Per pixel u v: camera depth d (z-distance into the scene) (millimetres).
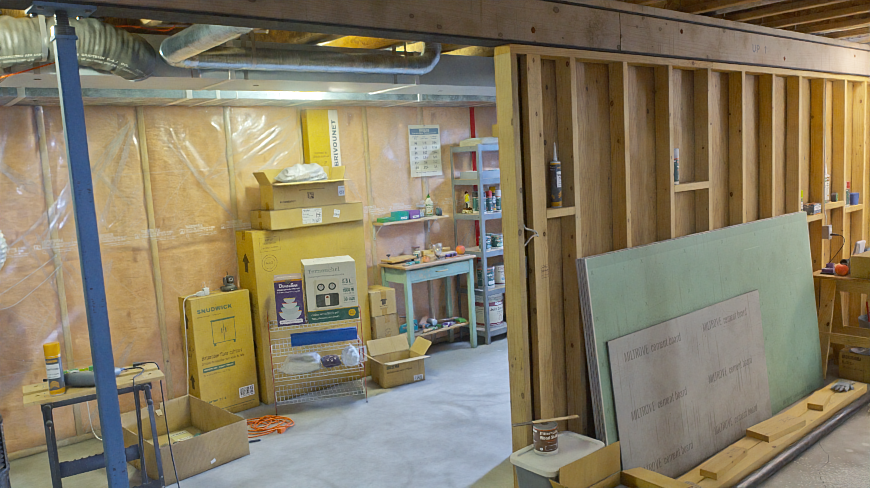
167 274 4837
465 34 2702
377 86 4299
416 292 6294
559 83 3197
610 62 3405
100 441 4519
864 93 5449
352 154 5757
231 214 5129
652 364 3483
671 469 3542
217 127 4998
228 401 4868
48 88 3808
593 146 3419
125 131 4612
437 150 6306
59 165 4360
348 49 3991
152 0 1945
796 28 4683
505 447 4072
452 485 3635
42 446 4389
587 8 3168
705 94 3929
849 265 4783
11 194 4196
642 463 3388
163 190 4777
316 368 4878
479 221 6198
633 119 3621
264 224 4996
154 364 3432
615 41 3317
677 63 3697
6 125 4165
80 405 4544
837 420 4052
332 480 3773
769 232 4383
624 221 3499
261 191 5072
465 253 6402
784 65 4480
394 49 4179
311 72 3846
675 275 3678
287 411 4887
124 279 4663
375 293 5557
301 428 4553
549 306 3142
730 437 3929
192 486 3793
